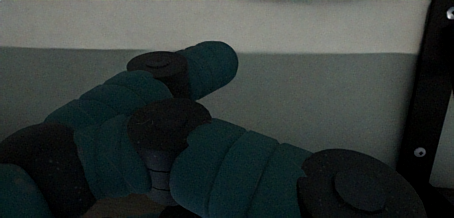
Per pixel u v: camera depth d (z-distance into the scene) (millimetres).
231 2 190
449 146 196
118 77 61
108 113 51
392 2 175
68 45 219
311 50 192
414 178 200
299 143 213
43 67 229
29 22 219
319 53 191
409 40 180
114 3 203
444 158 199
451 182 204
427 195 183
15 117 248
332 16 183
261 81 204
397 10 176
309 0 182
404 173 200
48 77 231
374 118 199
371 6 178
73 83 229
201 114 51
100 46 215
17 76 235
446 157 199
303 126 209
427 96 182
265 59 198
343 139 207
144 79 60
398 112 195
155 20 202
